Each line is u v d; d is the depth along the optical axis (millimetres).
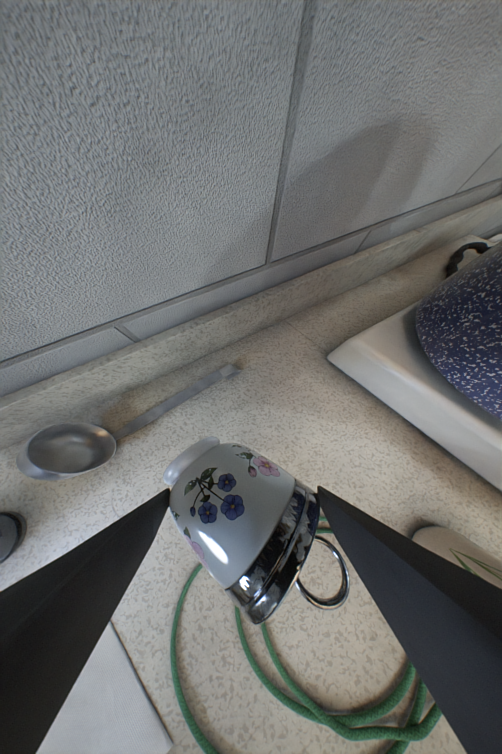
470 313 142
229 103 86
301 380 271
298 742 138
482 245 381
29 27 54
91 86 66
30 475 153
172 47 67
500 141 213
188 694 147
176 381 270
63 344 156
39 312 124
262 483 69
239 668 153
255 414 248
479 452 180
